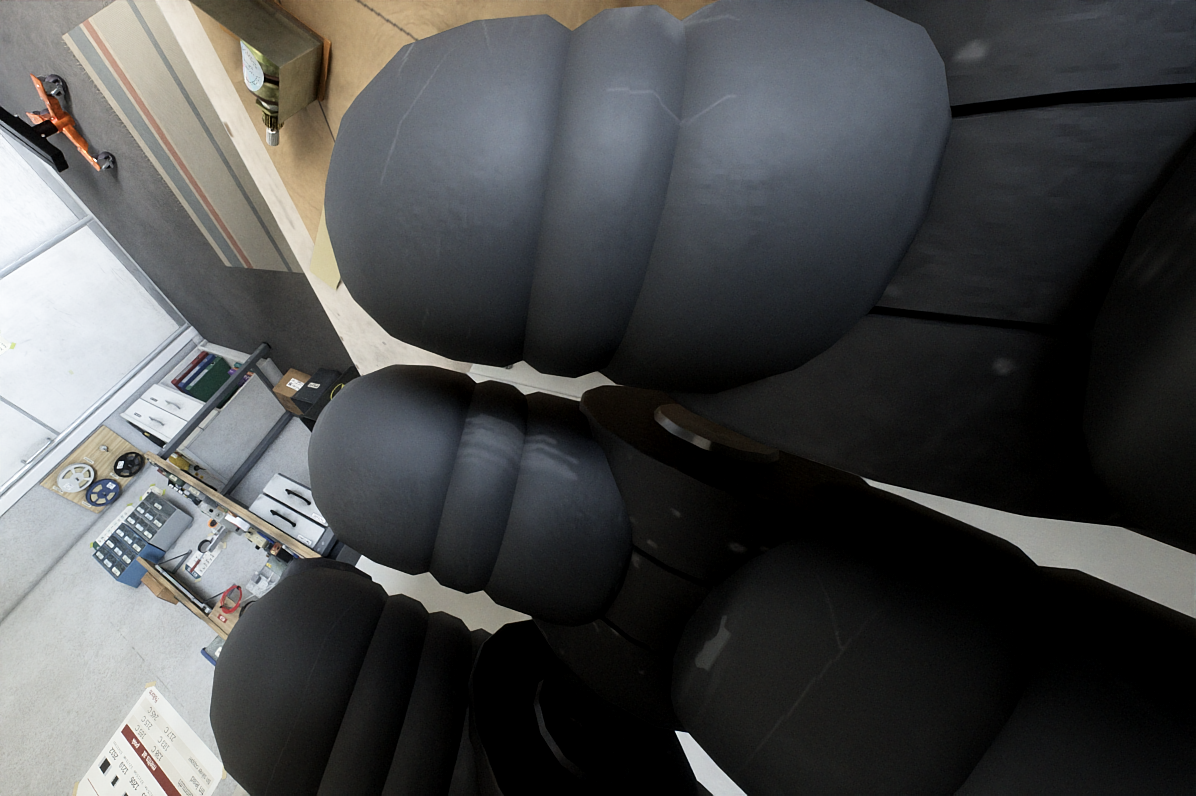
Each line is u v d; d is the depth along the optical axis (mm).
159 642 2057
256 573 2142
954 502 127
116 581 2365
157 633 2091
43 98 1544
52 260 2270
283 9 152
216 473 2513
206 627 2042
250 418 2646
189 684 1888
